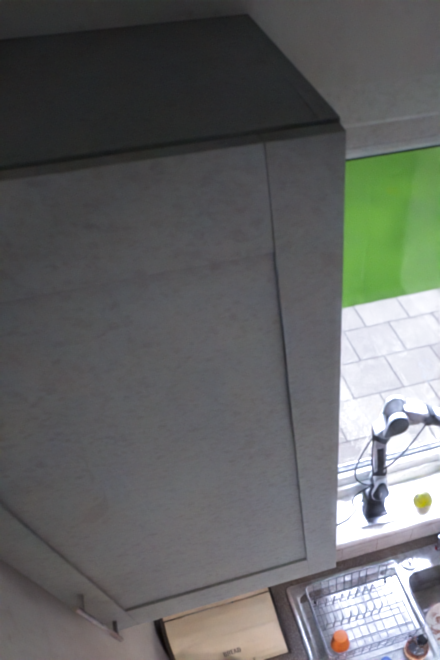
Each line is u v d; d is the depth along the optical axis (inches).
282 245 14.68
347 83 20.36
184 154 11.98
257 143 12.27
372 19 18.88
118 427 19.09
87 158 11.94
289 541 32.03
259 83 14.08
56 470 20.02
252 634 52.07
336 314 17.44
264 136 12.44
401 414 43.01
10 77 14.45
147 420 19.25
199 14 17.31
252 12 17.69
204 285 15.24
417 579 64.30
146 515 24.63
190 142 12.31
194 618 51.17
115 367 16.75
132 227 12.99
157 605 33.55
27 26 16.30
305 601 59.93
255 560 32.87
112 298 14.69
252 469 24.11
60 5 16.14
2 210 11.79
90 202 12.22
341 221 14.62
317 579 61.31
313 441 23.32
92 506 22.70
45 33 16.56
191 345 16.95
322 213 14.24
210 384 18.69
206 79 14.27
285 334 17.49
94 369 16.56
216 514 26.55
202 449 21.71
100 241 13.04
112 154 12.02
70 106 13.30
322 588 57.62
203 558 30.35
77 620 32.87
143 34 16.43
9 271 12.97
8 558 23.70
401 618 58.86
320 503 28.56
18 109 13.22
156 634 52.32
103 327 15.38
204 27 16.78
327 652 51.55
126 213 12.67
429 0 18.93
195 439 21.02
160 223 13.12
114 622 33.38
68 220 12.40
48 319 14.63
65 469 20.13
